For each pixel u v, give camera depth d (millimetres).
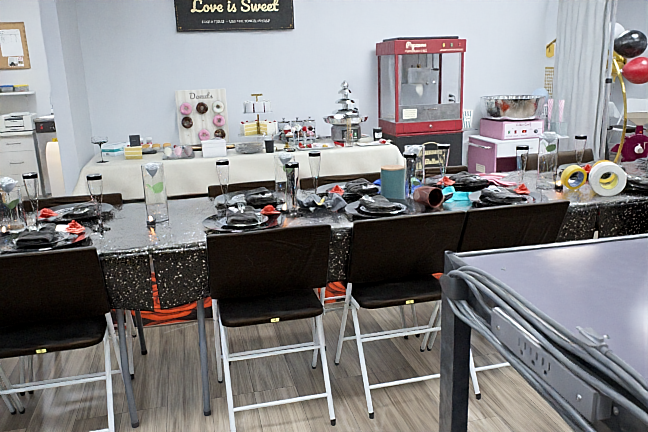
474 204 2467
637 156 5854
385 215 2321
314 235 2088
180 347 2885
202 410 2346
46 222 2421
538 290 745
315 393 2440
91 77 4279
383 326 3038
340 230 2180
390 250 2217
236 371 2639
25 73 6433
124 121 4408
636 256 859
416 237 2209
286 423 2242
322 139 4635
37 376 2651
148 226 2301
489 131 4843
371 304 2231
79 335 2041
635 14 7459
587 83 4700
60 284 1944
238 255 2055
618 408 518
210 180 3900
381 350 2785
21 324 2146
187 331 3059
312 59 4635
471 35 4906
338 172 4092
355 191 2642
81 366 2730
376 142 4210
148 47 4323
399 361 2677
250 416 2294
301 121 4615
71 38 3878
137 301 2087
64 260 1896
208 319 3184
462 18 4851
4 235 2221
